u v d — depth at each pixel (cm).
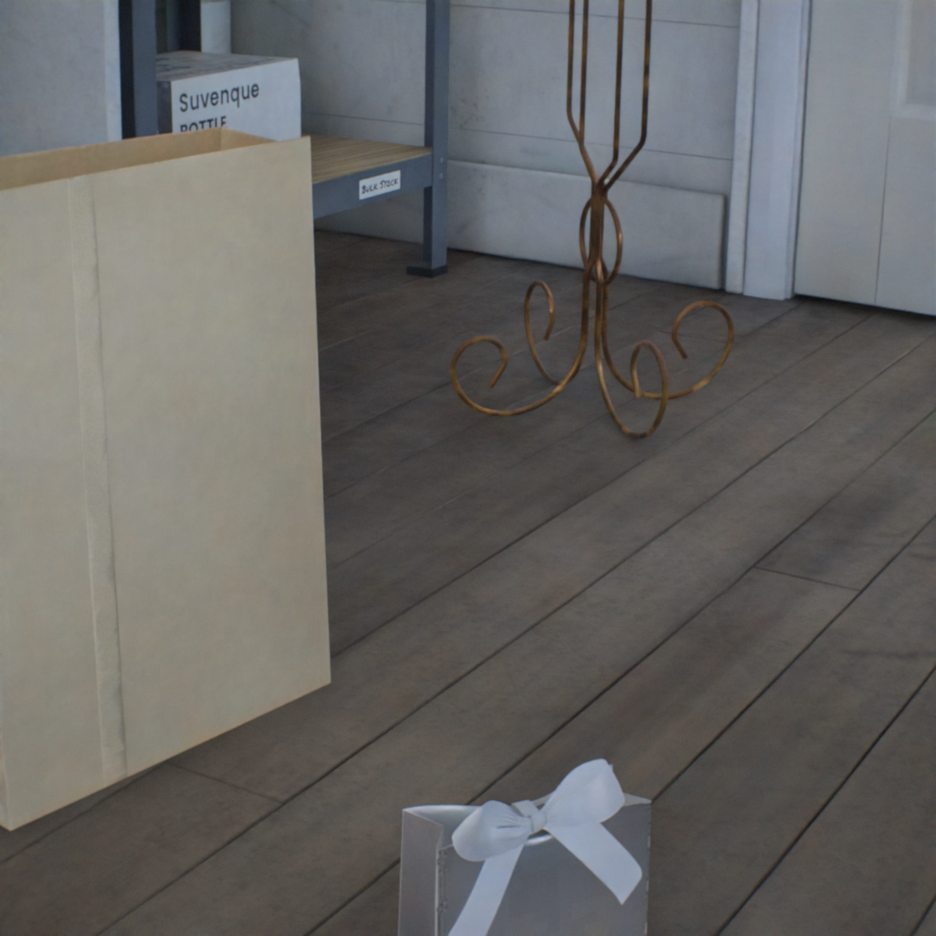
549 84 226.5
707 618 128.3
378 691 116.6
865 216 209.8
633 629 126.4
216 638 108.5
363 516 146.4
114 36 164.8
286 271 107.0
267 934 90.1
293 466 110.8
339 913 92.1
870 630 126.5
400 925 85.6
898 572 136.7
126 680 103.4
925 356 194.9
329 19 240.8
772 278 216.8
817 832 100.3
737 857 97.8
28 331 92.8
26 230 91.4
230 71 191.1
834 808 102.8
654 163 222.1
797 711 114.6
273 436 108.9
